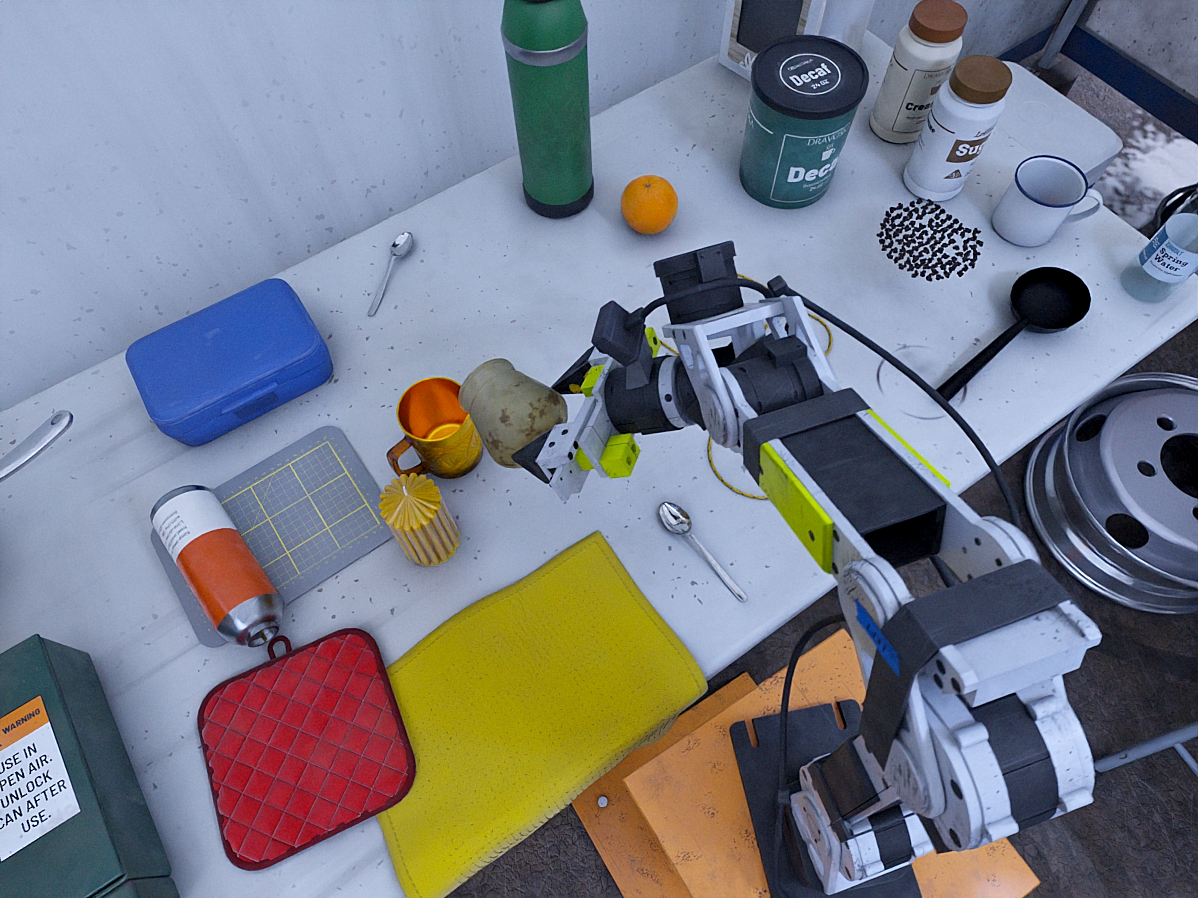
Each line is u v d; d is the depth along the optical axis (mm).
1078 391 924
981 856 687
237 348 890
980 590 336
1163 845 1360
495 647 802
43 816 656
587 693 779
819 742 723
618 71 1269
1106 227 1035
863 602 356
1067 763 342
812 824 571
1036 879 678
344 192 1135
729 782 719
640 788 719
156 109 896
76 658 767
